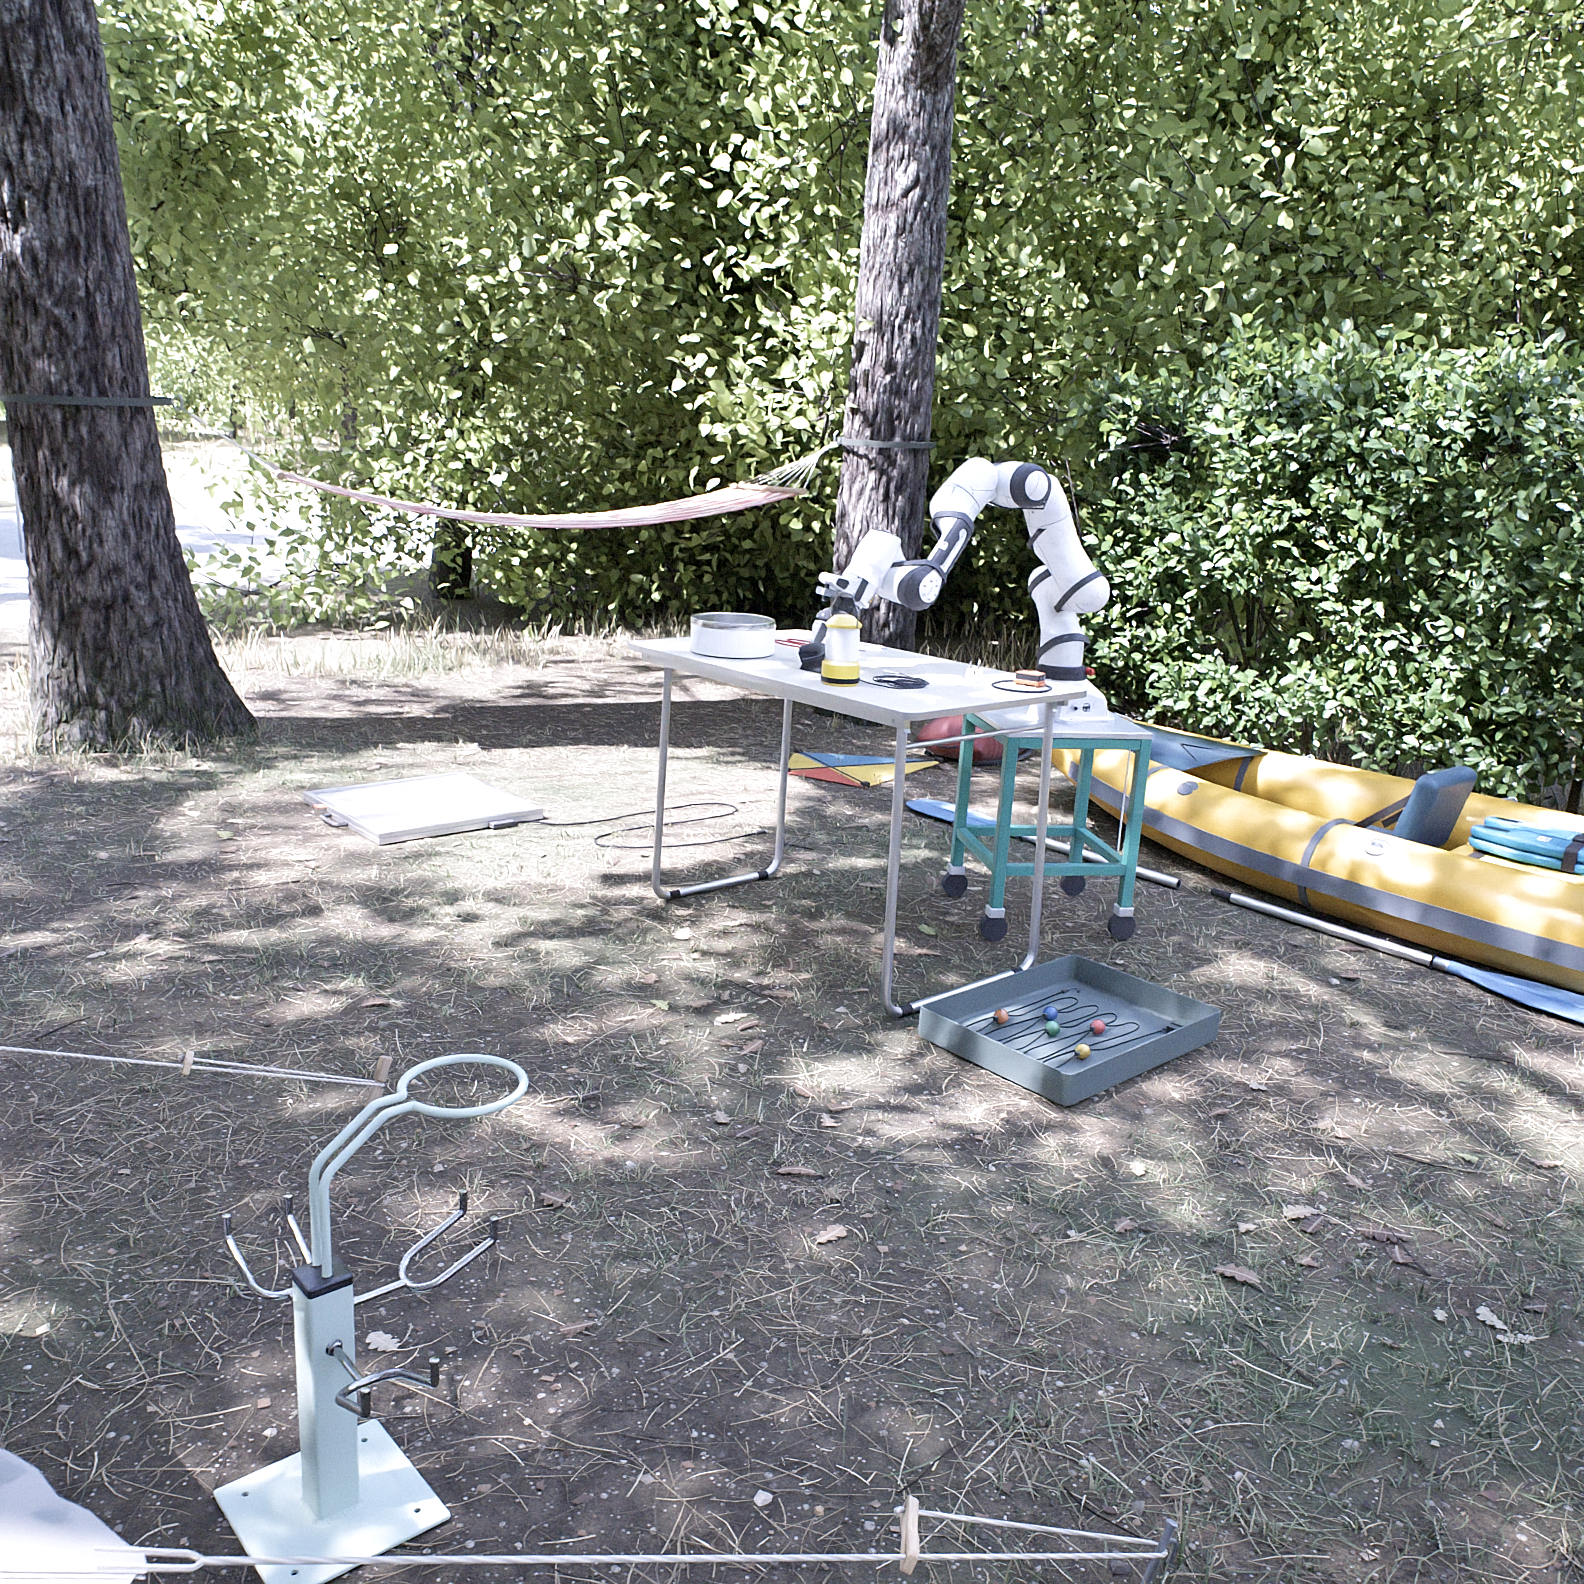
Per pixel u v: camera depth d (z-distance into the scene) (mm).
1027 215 7166
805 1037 2879
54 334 4502
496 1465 1651
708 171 8395
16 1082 2511
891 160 5633
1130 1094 2701
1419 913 3506
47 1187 2182
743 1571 1517
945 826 4511
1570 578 4350
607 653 7521
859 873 3988
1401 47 6825
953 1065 2784
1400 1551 1597
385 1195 2202
